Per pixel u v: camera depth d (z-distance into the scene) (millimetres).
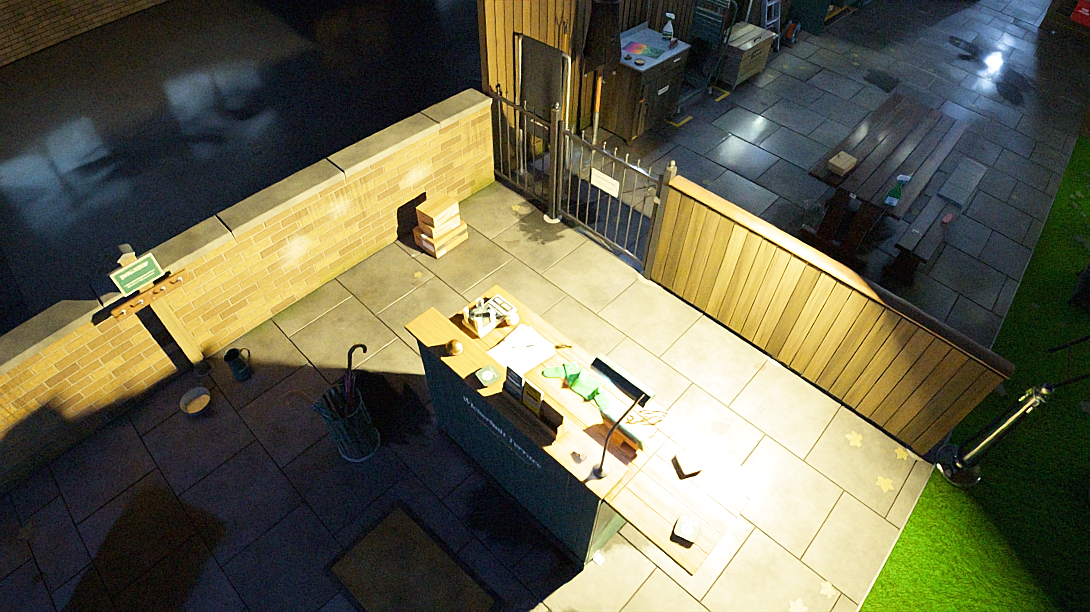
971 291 4756
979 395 3157
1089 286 4513
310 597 3102
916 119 5122
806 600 3150
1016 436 3851
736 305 4197
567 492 2715
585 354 3057
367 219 4608
